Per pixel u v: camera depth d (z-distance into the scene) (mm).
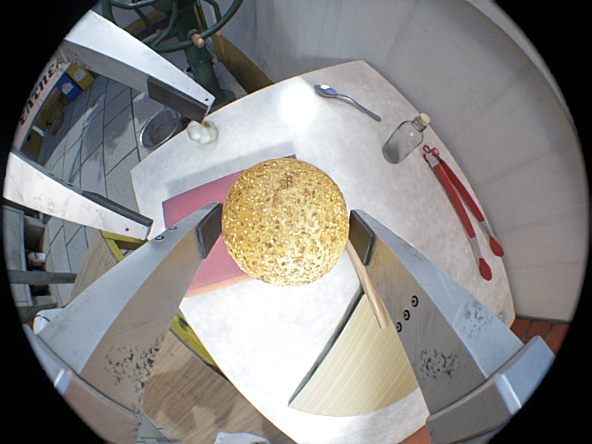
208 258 219
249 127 283
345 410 196
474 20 93
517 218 208
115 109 1307
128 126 1255
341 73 319
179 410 290
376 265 78
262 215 85
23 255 549
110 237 414
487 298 241
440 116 282
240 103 293
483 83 159
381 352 216
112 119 1283
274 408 200
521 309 221
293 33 467
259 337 225
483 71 145
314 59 493
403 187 273
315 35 406
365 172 275
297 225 85
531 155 139
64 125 1295
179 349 335
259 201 87
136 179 260
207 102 66
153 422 735
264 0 413
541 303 159
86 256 357
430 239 259
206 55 599
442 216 267
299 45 494
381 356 215
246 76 1127
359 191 268
